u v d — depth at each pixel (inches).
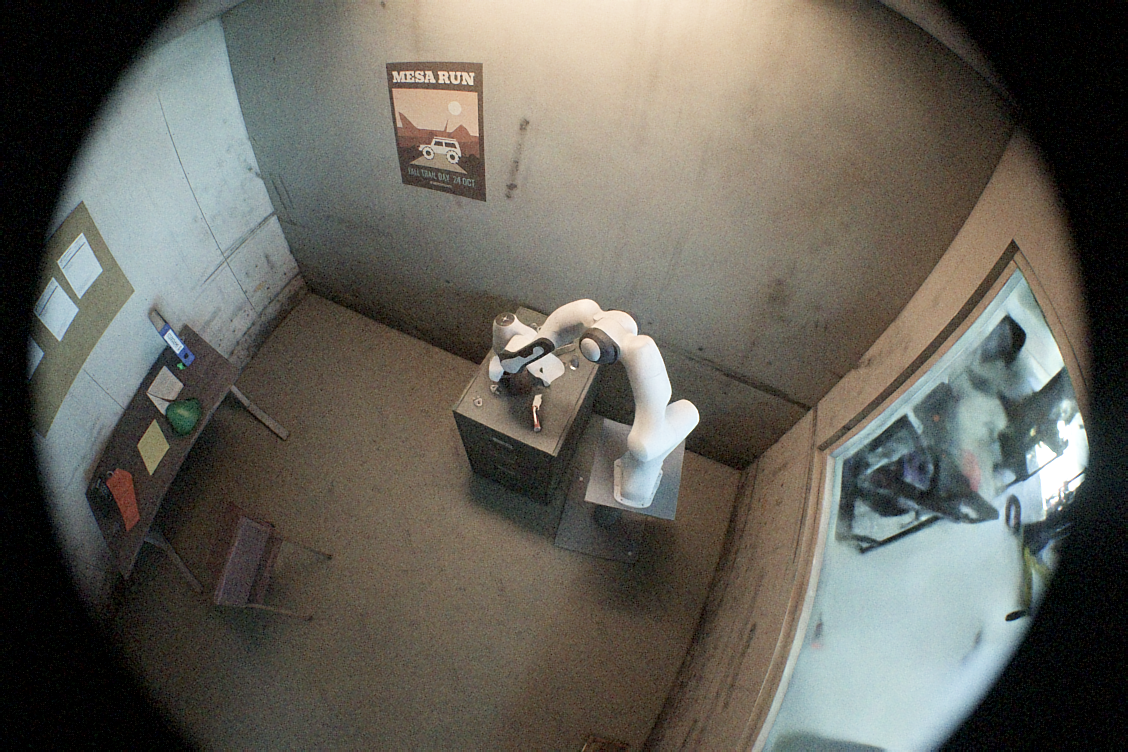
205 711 40.63
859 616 68.93
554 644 68.01
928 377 35.53
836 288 46.12
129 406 54.54
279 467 81.95
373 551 74.89
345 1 35.18
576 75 39.38
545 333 50.25
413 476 85.33
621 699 61.58
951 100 19.14
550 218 58.99
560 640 68.56
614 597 74.17
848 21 20.33
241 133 63.07
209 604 58.56
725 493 87.94
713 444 87.46
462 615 69.83
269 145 66.20
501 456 67.21
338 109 53.78
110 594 43.60
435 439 90.73
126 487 42.70
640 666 65.81
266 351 99.91
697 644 65.19
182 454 52.01
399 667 61.63
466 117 49.23
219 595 37.49
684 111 38.23
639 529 82.16
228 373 62.82
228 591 39.77
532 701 60.67
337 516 77.91
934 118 22.25
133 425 52.43
